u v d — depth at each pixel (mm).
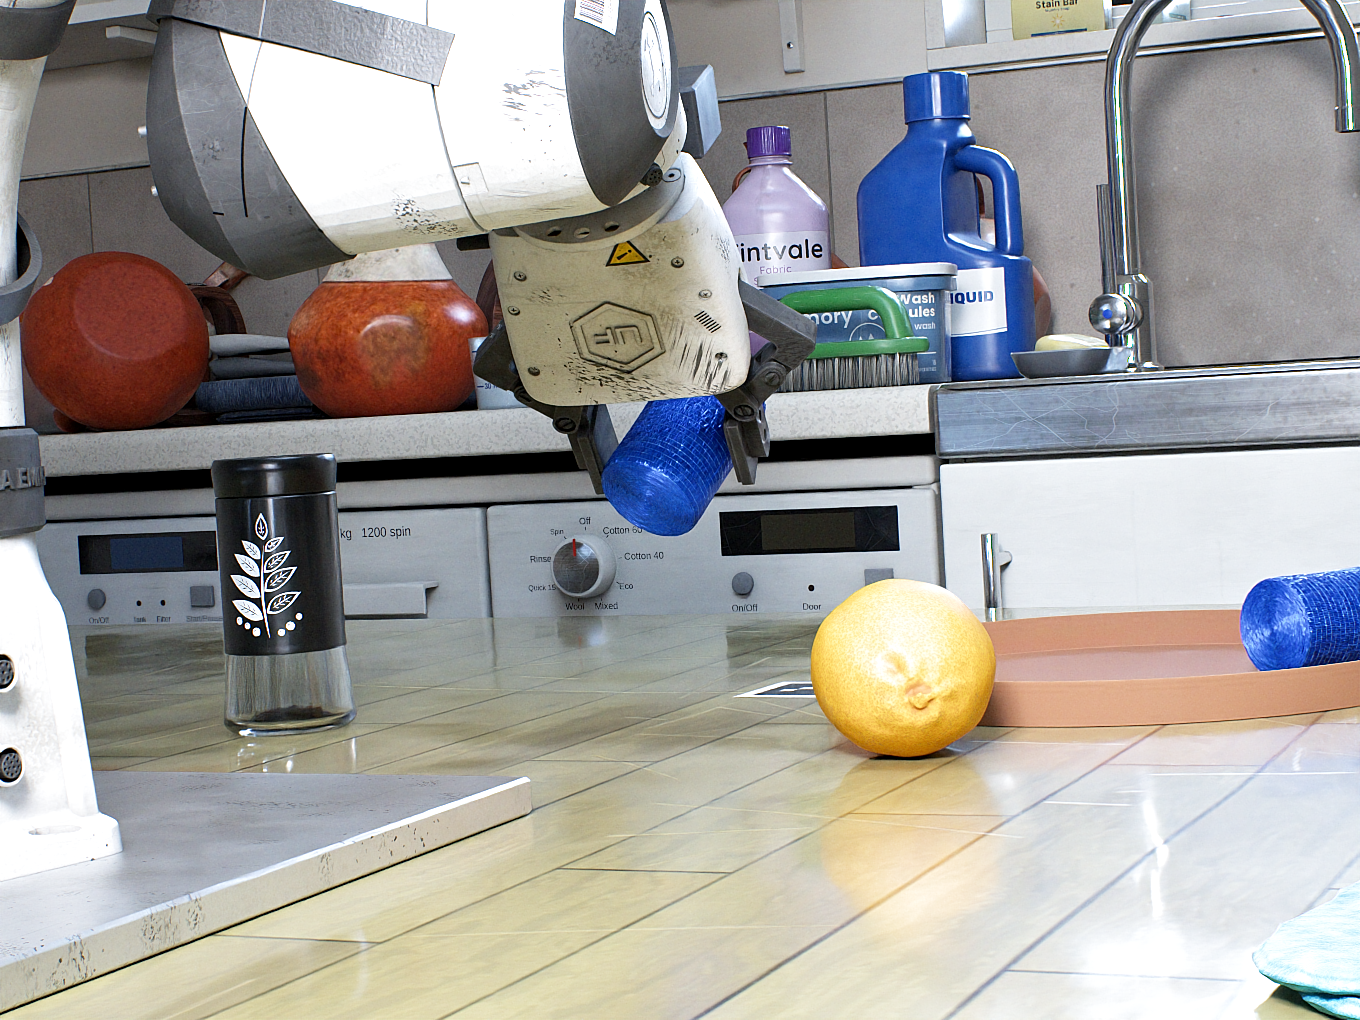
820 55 2506
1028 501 1779
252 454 2042
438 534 2013
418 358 2057
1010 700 1086
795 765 1014
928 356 1981
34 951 670
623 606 1949
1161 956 648
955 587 1805
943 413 1798
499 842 876
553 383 1079
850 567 1869
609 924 729
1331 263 2305
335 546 1216
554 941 710
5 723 808
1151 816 851
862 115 2482
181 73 856
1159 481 1739
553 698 1290
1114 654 1327
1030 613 1595
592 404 1085
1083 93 2389
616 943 703
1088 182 2393
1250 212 2332
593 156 850
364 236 877
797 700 1223
